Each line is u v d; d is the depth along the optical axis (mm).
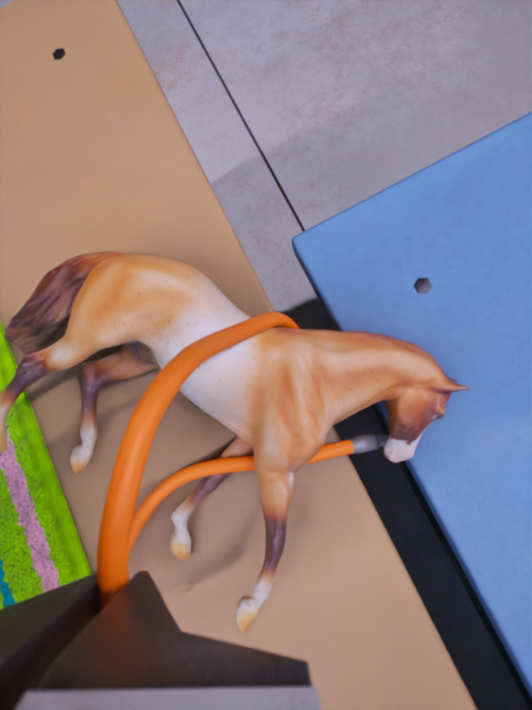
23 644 76
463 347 244
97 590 112
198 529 249
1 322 287
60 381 275
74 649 74
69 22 315
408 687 223
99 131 298
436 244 254
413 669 224
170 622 85
